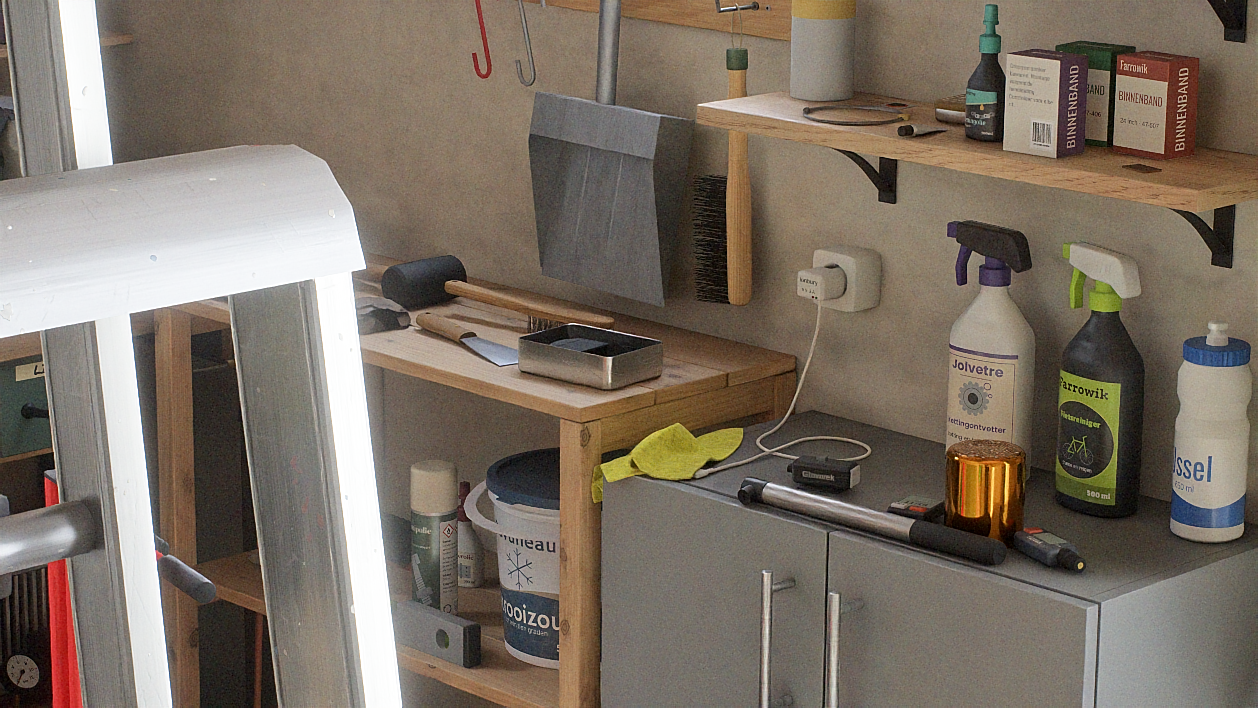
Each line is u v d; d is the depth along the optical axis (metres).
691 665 3.348
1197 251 3.206
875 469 3.389
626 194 3.715
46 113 1.161
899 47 3.447
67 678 2.880
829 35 3.410
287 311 1.123
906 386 3.522
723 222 3.612
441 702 4.218
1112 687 2.994
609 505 3.400
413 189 4.084
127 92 4.506
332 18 4.145
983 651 3.046
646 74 3.738
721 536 3.282
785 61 3.573
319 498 1.129
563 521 3.446
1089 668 2.964
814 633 3.208
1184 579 3.047
